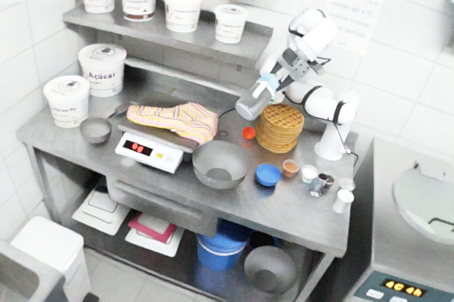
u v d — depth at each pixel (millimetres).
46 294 888
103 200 1871
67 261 1418
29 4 1215
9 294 1118
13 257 949
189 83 1715
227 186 1233
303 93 1416
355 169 1754
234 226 1720
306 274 2091
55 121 1413
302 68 1068
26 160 1509
